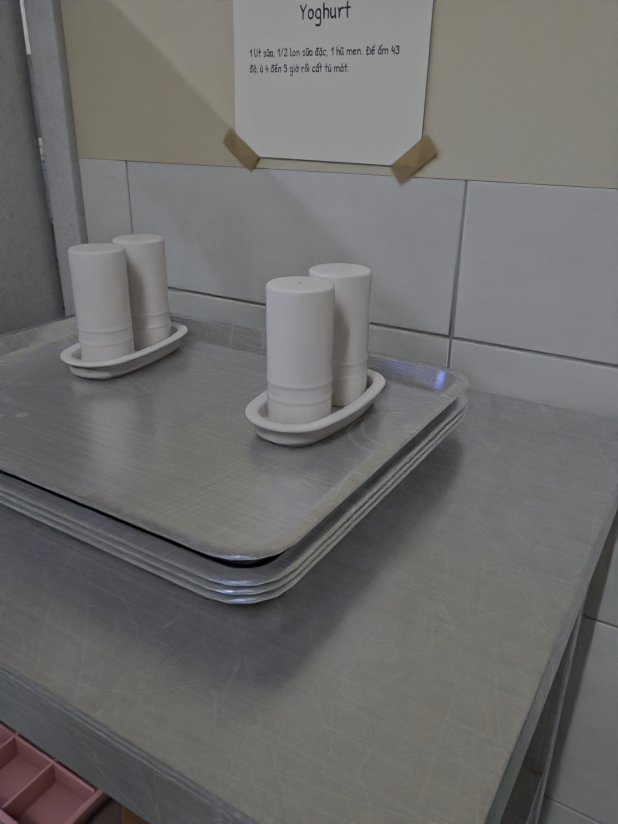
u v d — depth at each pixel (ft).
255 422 1.449
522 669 1.006
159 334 1.981
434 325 2.093
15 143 2.621
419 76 1.860
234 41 2.121
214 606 1.128
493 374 2.045
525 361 1.979
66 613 1.109
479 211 1.905
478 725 0.913
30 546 1.279
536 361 1.962
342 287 1.502
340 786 0.828
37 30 2.489
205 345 2.113
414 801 0.811
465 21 1.762
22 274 2.764
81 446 1.466
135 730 0.900
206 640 1.055
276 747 0.878
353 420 1.565
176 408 1.660
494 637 1.067
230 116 2.230
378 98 1.941
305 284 1.407
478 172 1.872
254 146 2.208
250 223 2.329
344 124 2.021
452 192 1.928
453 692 0.965
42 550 1.268
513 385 2.023
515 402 1.948
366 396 1.581
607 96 1.651
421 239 2.023
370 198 2.066
